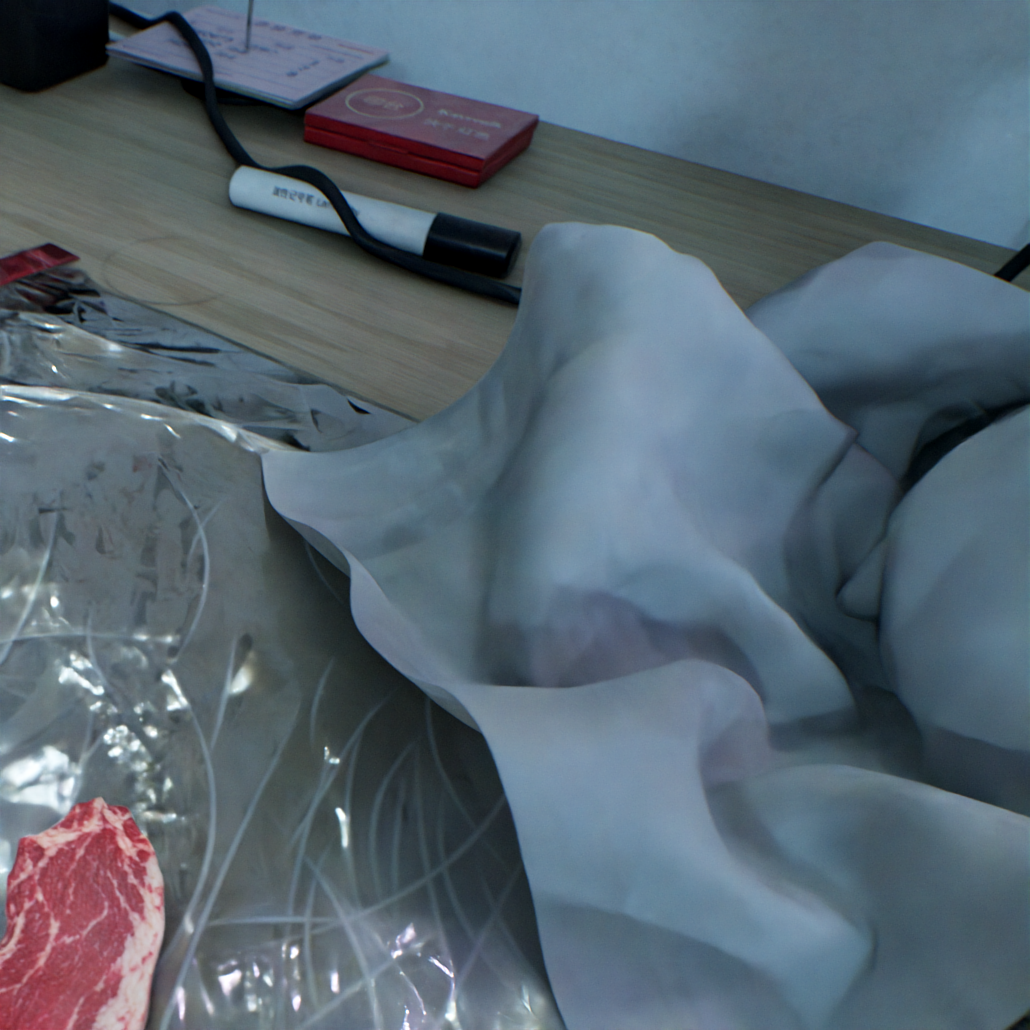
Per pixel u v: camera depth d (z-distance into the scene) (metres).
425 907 0.236
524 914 0.235
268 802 0.255
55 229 0.452
